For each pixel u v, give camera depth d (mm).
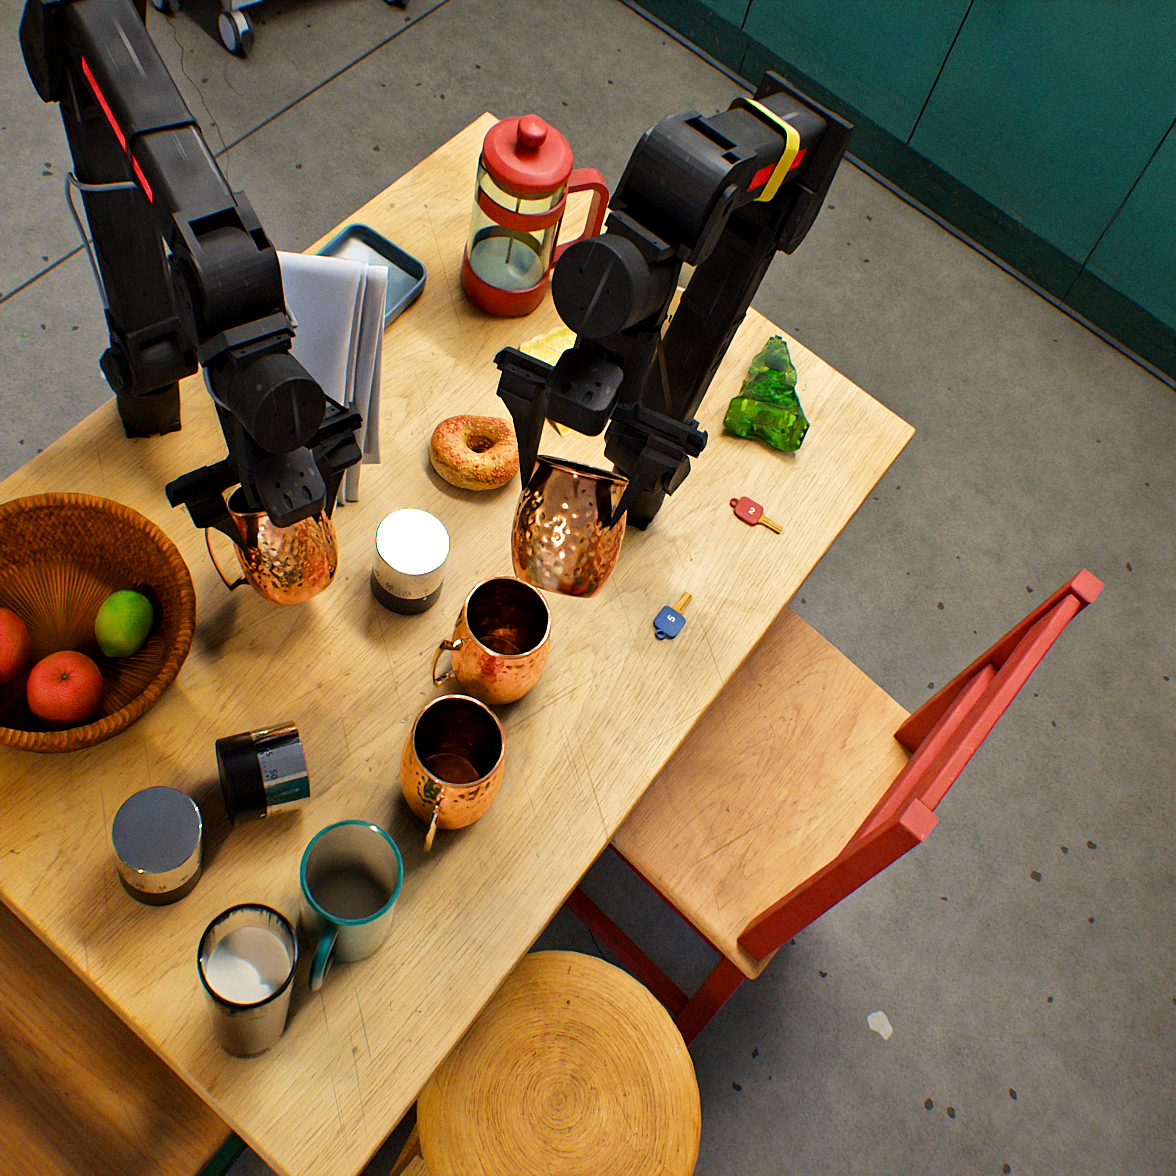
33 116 2580
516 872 1218
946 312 2808
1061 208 2684
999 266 2914
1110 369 2819
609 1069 1440
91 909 1128
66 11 1046
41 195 2485
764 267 1232
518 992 1461
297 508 1070
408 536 1294
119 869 1117
